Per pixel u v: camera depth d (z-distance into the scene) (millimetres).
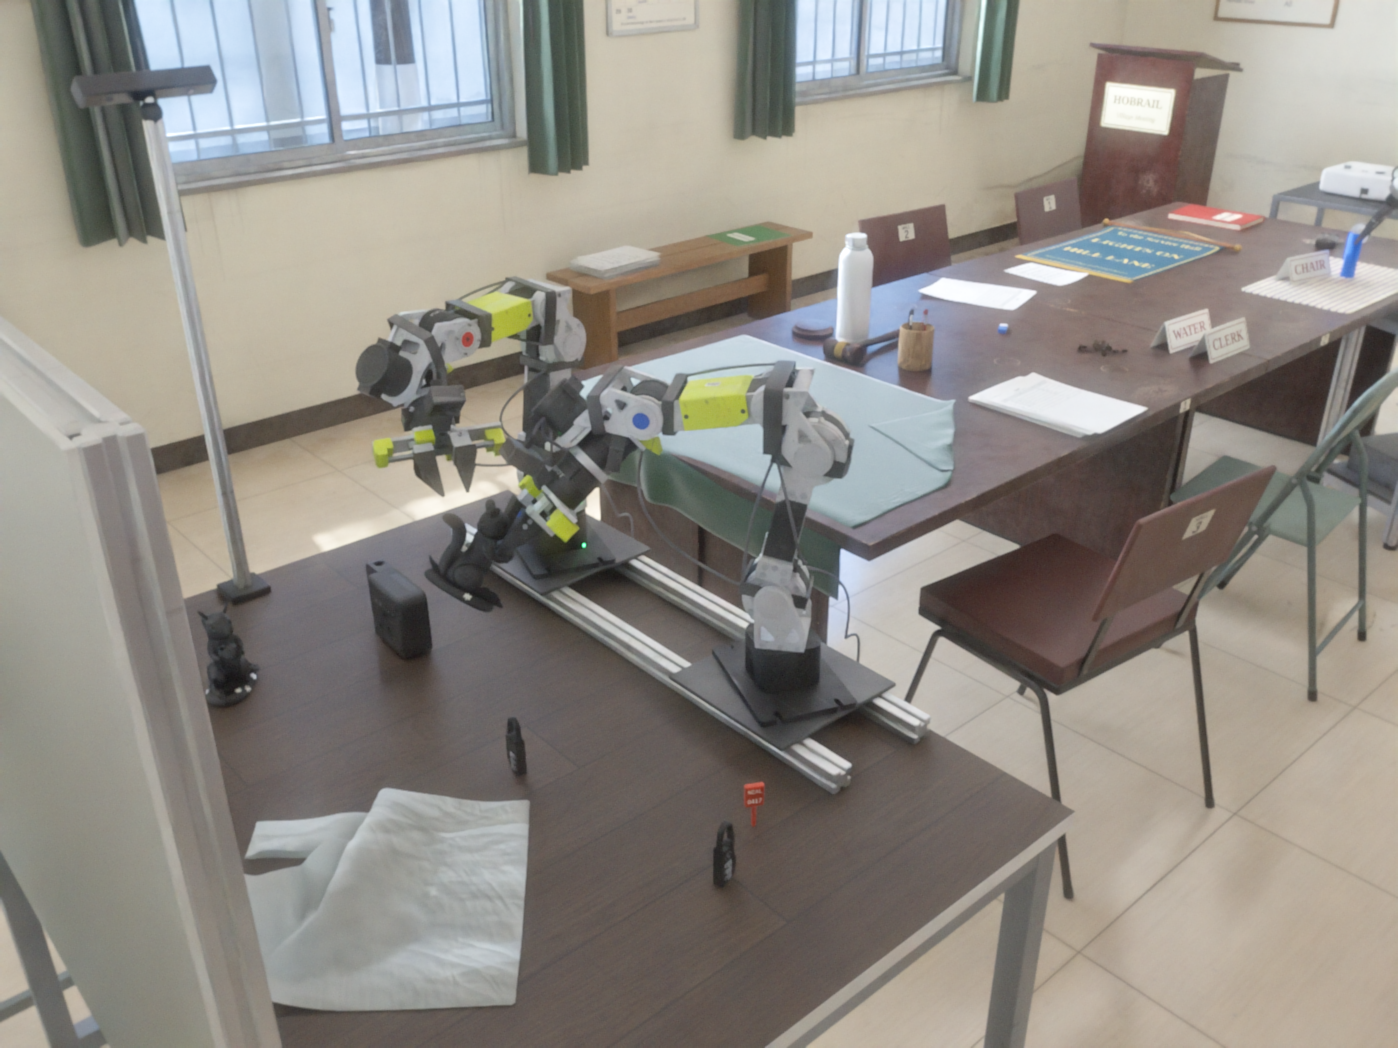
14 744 983
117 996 973
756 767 1484
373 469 4384
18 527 680
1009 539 3871
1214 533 2362
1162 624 2531
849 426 2745
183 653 612
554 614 1803
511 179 4911
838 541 2303
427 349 1557
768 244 5506
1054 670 2384
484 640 1741
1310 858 2595
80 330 4028
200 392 1711
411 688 1636
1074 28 7020
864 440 2674
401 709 1593
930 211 4323
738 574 2683
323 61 4348
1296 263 3717
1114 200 6320
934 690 3150
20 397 597
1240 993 2277
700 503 2573
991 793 1439
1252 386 4638
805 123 5874
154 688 608
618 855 1349
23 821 1101
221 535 3934
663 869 1329
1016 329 3357
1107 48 6099
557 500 1426
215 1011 699
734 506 2497
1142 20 7248
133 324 4133
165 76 1545
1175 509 2189
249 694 1625
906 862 1337
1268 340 3265
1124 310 3506
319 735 1544
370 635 1754
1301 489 2939
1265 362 3122
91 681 655
